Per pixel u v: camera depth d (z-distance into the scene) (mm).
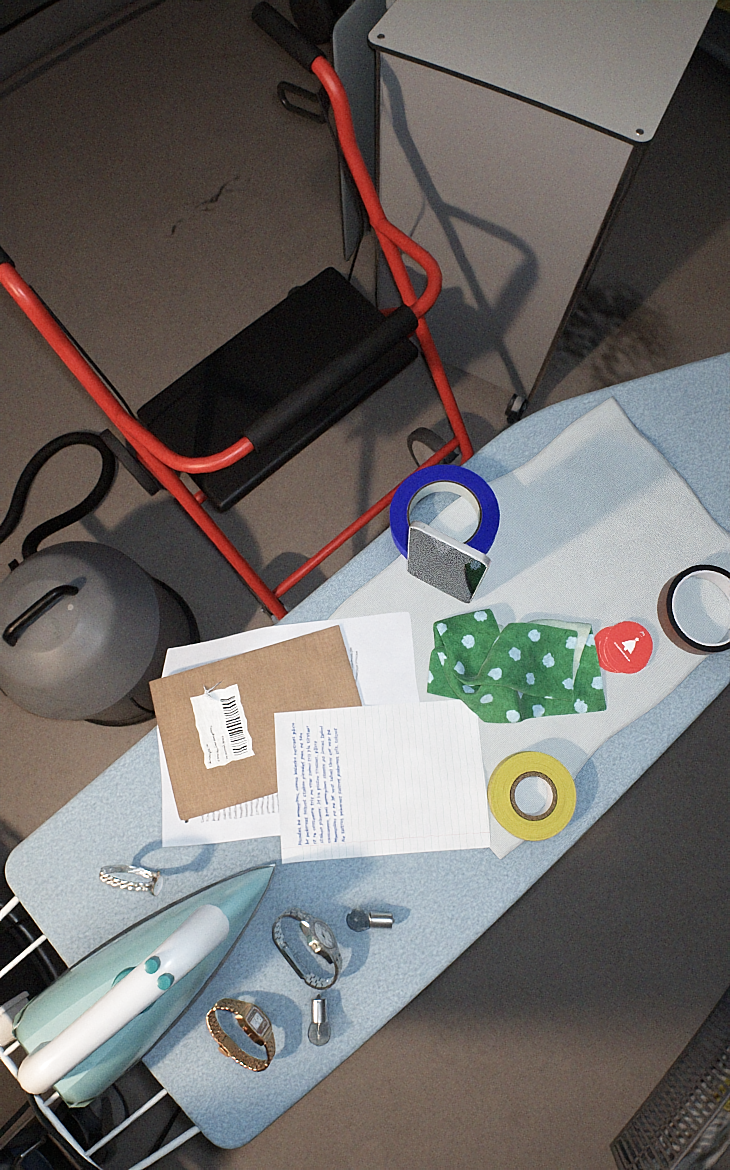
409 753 694
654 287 1852
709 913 1462
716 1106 1151
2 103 2037
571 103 914
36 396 1767
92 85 2048
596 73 931
